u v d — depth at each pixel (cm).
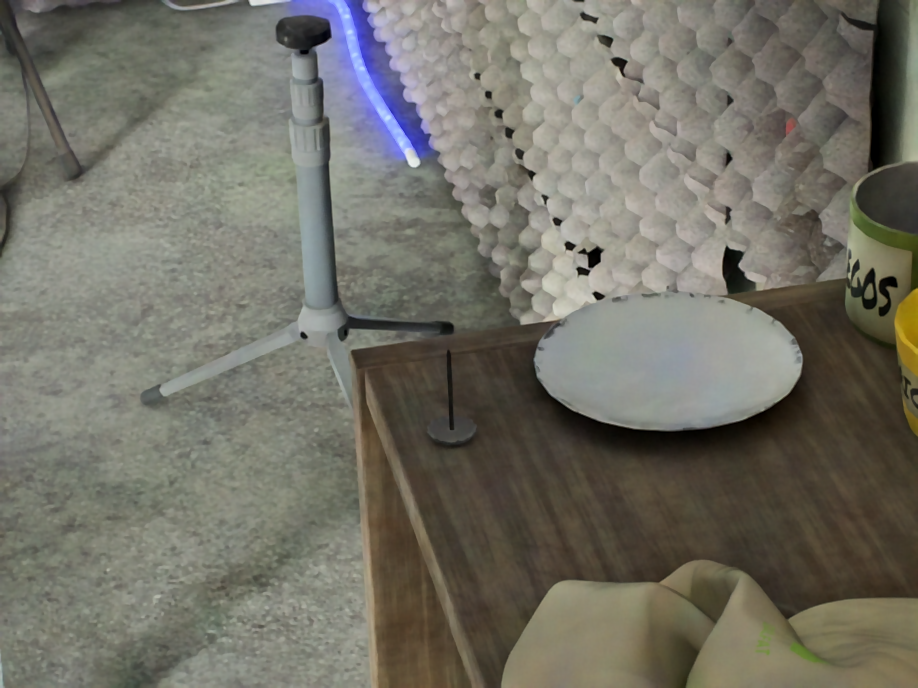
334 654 257.6
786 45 197.4
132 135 353.6
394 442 140.0
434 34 329.6
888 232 142.7
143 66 371.6
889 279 143.9
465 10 312.1
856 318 147.3
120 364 304.4
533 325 149.5
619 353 146.1
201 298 316.5
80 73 370.4
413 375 145.5
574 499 134.9
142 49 376.4
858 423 139.9
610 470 137.0
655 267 239.6
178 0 390.3
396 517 151.5
